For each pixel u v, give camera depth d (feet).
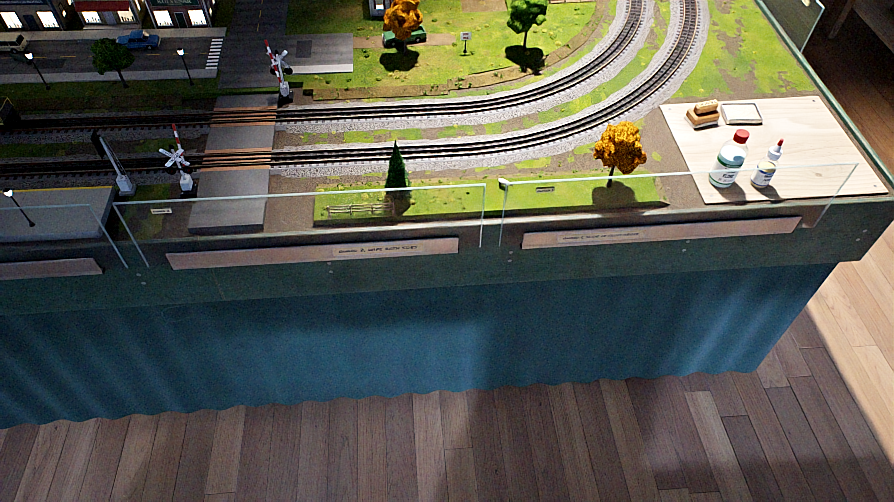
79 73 5.412
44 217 4.400
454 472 6.050
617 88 5.468
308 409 6.438
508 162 4.880
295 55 5.635
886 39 9.557
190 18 5.810
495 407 6.472
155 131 5.033
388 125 5.126
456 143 4.939
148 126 5.050
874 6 10.117
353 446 6.202
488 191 4.615
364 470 6.056
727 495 5.949
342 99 5.350
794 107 5.284
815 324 7.133
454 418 6.388
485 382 6.340
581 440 6.259
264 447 6.191
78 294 4.649
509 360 6.113
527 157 4.907
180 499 5.886
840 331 7.080
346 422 6.355
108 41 5.006
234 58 5.595
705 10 6.216
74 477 6.012
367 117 5.150
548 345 5.955
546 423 6.365
